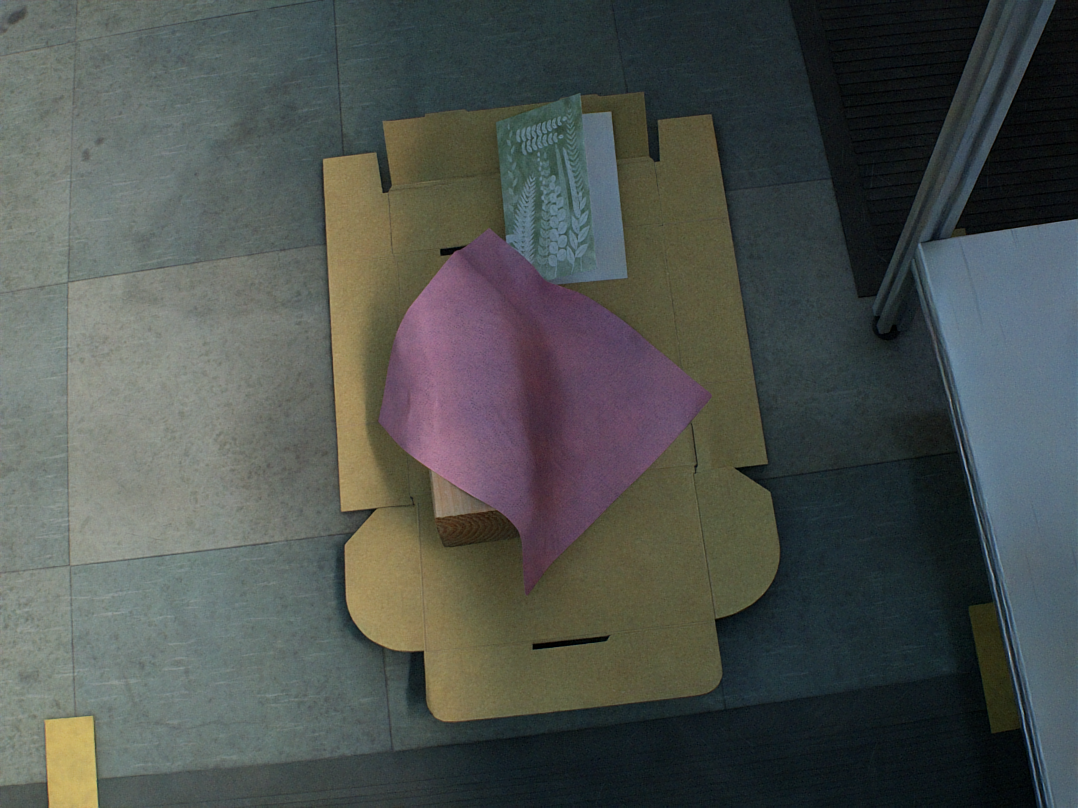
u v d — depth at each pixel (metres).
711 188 1.459
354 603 1.315
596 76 1.522
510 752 1.284
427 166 1.468
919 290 1.210
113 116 1.541
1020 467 1.117
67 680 1.329
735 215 1.457
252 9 1.578
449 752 1.287
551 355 1.396
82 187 1.513
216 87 1.545
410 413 1.307
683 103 1.505
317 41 1.558
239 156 1.513
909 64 1.503
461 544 1.337
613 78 1.520
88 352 1.445
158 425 1.414
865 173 1.461
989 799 1.241
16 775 1.300
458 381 1.304
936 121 1.479
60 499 1.393
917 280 1.211
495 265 1.429
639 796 1.264
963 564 1.321
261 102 1.535
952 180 1.088
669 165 1.470
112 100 1.549
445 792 1.274
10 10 1.603
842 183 1.460
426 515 1.360
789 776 1.262
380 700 1.309
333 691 1.314
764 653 1.304
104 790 1.289
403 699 1.308
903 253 1.254
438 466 1.276
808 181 1.465
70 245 1.489
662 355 1.404
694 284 1.427
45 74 1.568
